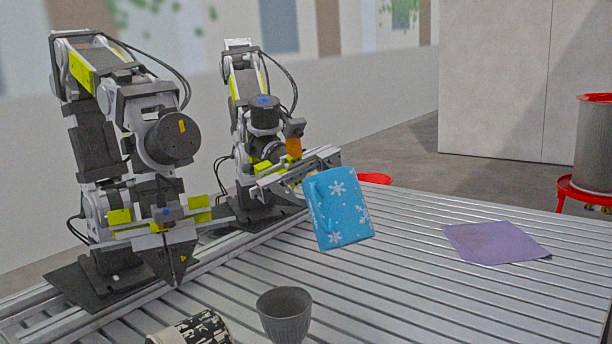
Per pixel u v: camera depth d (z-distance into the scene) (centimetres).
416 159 444.7
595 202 217.6
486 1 392.9
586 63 356.3
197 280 90.7
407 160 443.7
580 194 229.3
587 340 63.9
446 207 118.1
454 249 95.1
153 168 58.1
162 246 60.7
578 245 91.8
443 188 355.6
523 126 401.7
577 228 99.8
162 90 58.8
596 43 348.0
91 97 78.8
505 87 402.6
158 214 53.3
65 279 85.5
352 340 68.7
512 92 399.9
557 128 383.6
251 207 111.1
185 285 89.1
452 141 450.2
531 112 394.0
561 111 378.0
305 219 117.2
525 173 375.4
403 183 375.6
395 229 107.2
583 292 76.0
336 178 70.6
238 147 108.2
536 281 81.0
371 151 490.4
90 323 75.6
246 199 110.3
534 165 395.0
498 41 395.7
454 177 380.2
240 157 107.5
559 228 100.3
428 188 358.4
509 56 393.2
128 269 85.5
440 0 419.1
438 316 73.2
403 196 128.8
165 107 60.2
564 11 356.3
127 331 75.4
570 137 378.8
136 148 60.7
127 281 80.9
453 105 439.2
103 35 75.1
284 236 108.4
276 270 92.3
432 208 118.6
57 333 71.2
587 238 95.3
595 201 217.4
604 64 348.4
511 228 100.8
